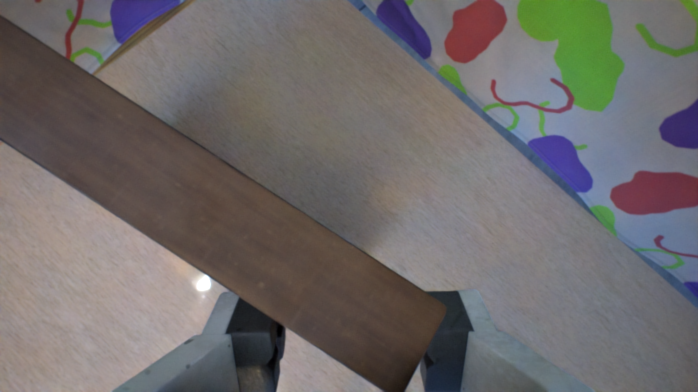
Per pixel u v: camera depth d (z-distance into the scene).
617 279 0.460
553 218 0.467
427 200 0.450
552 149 0.459
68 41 0.383
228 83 0.449
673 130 0.343
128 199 0.077
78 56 0.403
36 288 0.375
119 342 0.374
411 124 0.469
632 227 0.444
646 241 0.447
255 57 0.461
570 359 0.431
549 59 0.374
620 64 0.335
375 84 0.474
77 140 0.078
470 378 0.090
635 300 0.457
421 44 0.477
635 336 0.447
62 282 0.379
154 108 0.431
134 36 0.634
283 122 0.447
